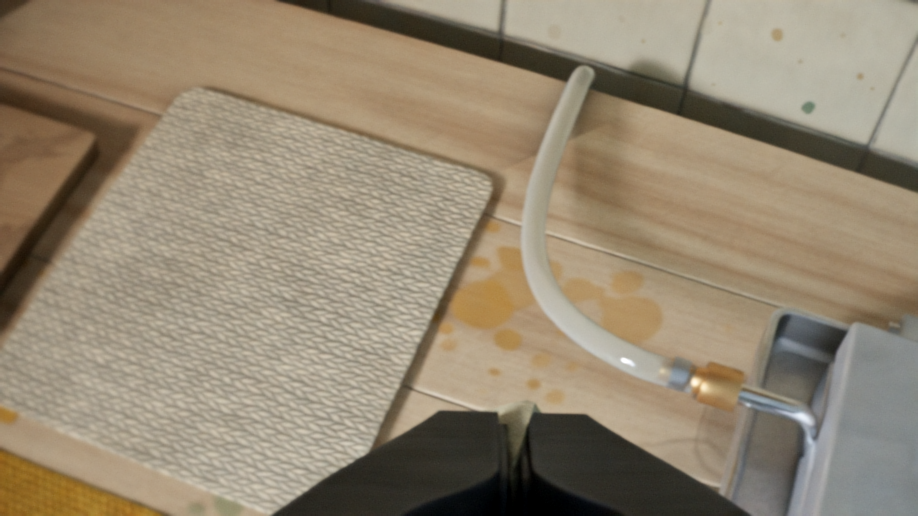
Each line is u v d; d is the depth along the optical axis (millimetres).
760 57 886
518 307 750
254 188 771
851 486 591
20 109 792
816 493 591
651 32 898
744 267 793
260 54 851
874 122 902
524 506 146
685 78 926
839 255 811
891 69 857
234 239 745
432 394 706
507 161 820
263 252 742
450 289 751
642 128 855
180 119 798
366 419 684
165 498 641
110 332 692
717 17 868
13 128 758
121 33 848
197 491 647
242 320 711
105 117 797
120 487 640
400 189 787
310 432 674
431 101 844
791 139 943
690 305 769
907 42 833
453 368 718
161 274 722
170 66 833
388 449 147
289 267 738
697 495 139
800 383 722
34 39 834
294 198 771
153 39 848
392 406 697
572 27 916
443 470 142
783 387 718
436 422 158
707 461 703
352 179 786
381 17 964
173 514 636
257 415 675
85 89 810
